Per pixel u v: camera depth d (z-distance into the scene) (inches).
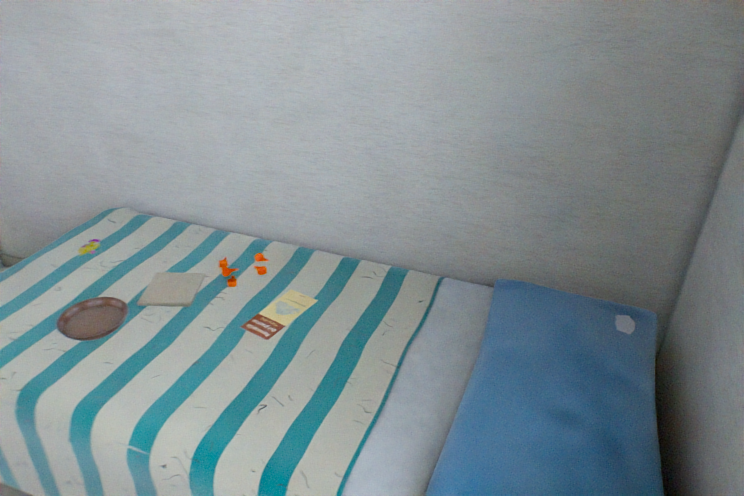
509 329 54.01
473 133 62.67
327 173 71.86
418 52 60.48
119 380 53.99
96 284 67.22
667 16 51.12
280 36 65.11
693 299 56.33
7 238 102.42
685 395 52.31
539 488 40.63
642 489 40.71
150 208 85.97
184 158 78.88
